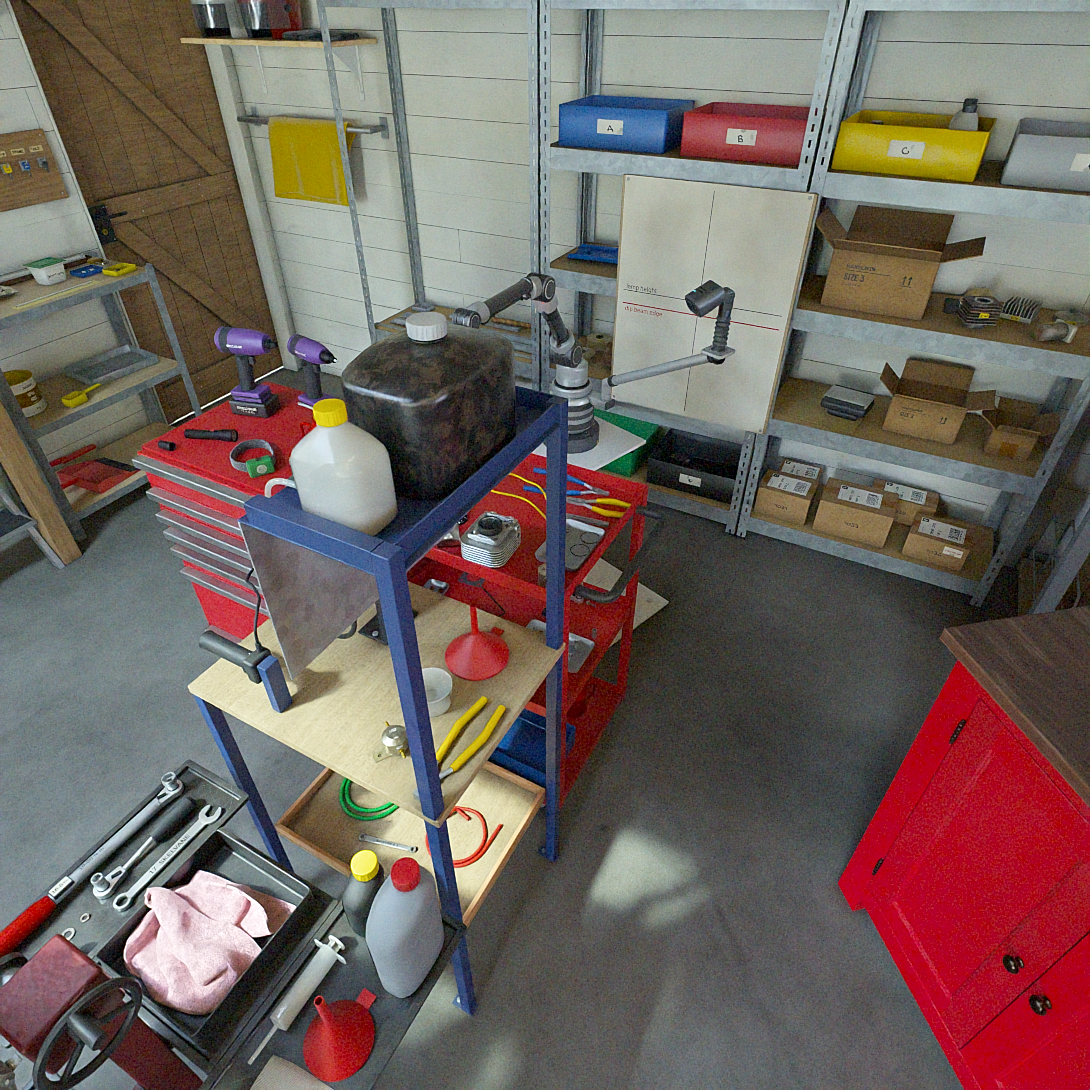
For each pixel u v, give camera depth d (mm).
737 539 2881
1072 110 2005
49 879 1796
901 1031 1524
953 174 1932
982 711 1215
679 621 2512
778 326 2318
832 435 2462
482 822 1587
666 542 2869
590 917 1715
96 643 2444
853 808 1938
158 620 2531
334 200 3286
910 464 2386
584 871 1804
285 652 993
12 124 2598
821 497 2671
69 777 2029
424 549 799
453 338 858
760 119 2084
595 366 2894
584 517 1562
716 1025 1535
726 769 2036
